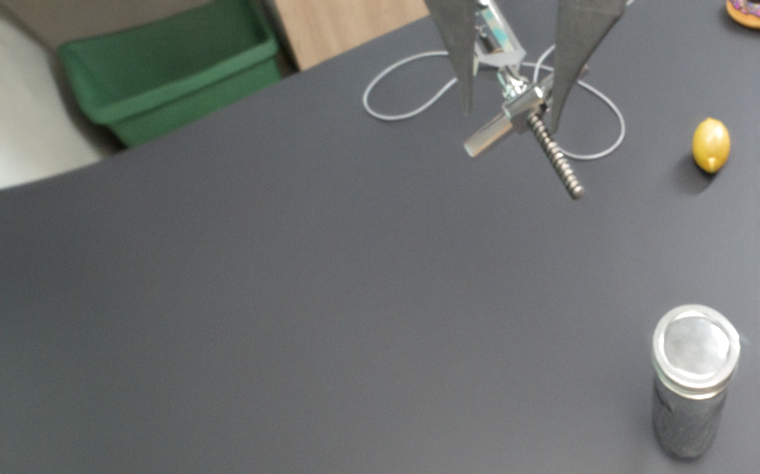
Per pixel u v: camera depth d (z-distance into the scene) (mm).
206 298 713
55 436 619
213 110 2003
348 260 743
